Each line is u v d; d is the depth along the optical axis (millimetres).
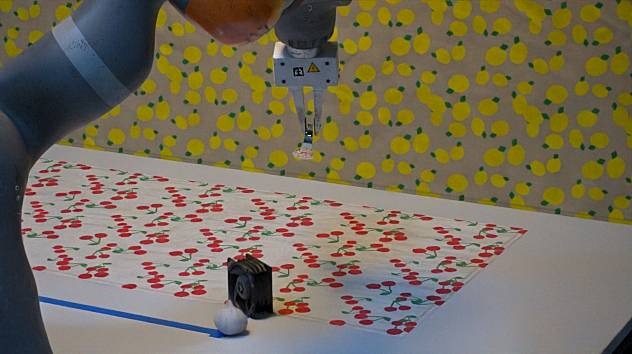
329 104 3368
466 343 2615
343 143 3377
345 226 3151
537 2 3110
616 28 3054
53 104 2275
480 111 3221
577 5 3076
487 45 3179
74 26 2256
